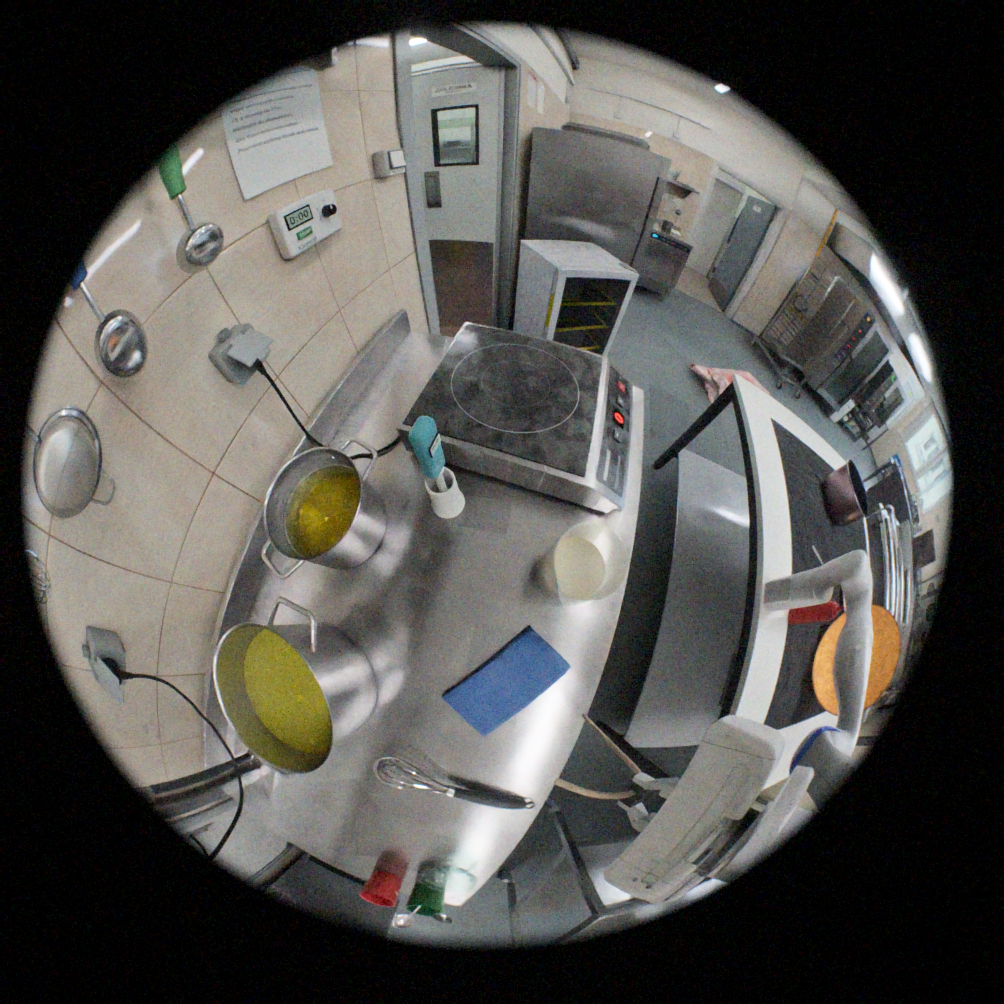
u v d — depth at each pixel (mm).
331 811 233
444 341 698
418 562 467
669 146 899
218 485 338
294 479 428
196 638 287
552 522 498
